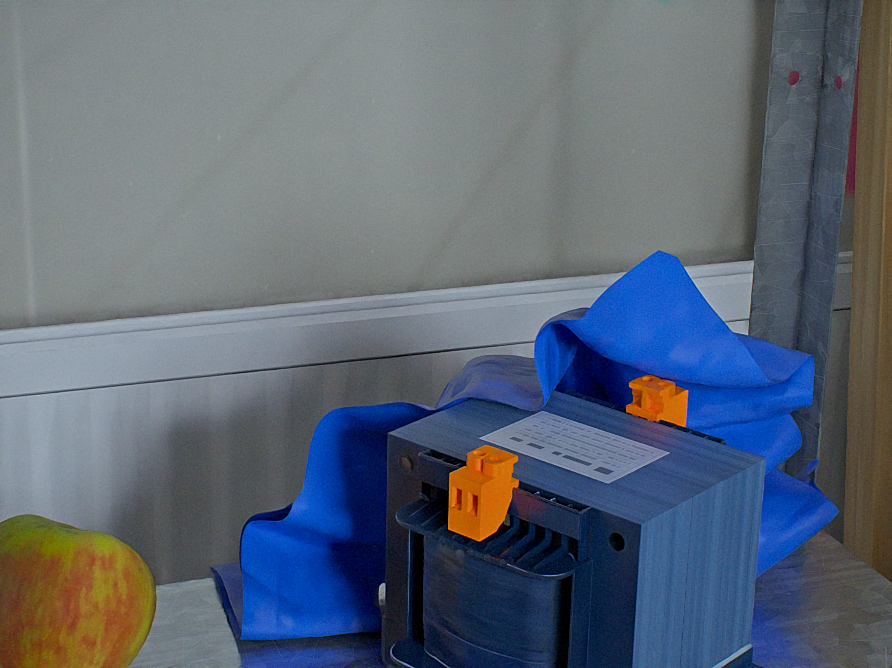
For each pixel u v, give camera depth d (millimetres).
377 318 1065
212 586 838
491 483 677
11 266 1049
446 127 1114
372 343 1069
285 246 1102
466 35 1100
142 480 1052
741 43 1166
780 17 859
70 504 1043
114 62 1032
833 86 868
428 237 1133
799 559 878
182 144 1061
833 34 864
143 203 1064
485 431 737
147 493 1053
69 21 1017
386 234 1123
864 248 1073
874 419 1071
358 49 1079
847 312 1180
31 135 1029
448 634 712
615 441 730
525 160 1139
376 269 1128
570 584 687
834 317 1178
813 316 904
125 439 1043
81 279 1065
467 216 1138
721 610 720
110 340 1015
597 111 1146
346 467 797
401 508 716
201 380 1041
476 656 704
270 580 795
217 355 1038
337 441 795
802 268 908
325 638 796
